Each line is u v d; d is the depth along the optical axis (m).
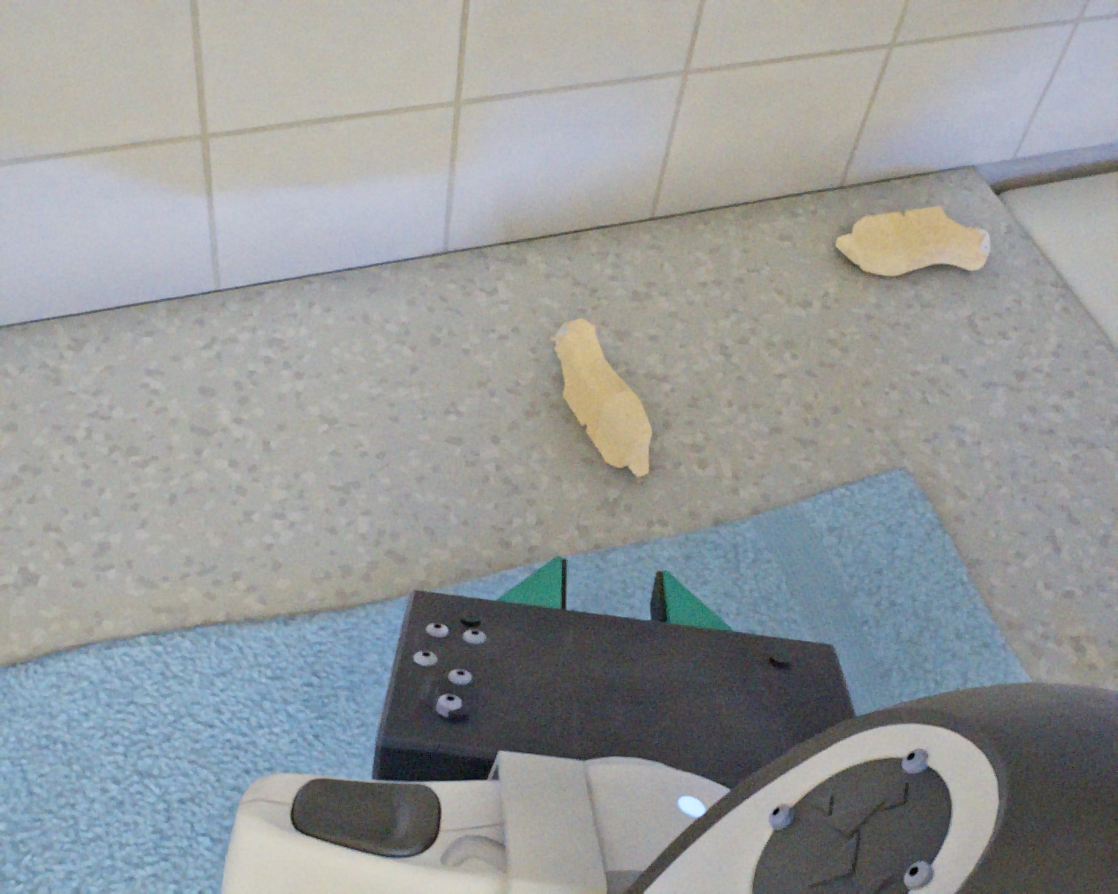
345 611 0.569
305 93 0.604
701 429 0.657
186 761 0.524
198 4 0.554
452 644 0.388
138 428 0.618
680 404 0.665
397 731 0.348
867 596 0.607
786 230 0.748
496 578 0.588
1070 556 0.638
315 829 0.297
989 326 0.722
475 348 0.670
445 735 0.349
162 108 0.585
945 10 0.699
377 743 0.345
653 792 0.305
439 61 0.615
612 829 0.293
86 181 0.599
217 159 0.614
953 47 0.721
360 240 0.680
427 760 0.346
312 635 0.561
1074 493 0.661
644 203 0.730
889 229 0.734
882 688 0.580
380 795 0.310
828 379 0.686
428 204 0.678
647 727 0.365
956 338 0.714
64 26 0.541
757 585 0.602
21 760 0.516
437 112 0.637
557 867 0.271
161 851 0.502
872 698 0.575
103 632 0.556
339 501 0.608
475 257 0.707
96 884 0.493
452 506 0.613
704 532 0.615
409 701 0.360
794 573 0.608
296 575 0.583
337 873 0.293
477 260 0.706
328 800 0.306
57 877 0.492
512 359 0.669
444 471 0.624
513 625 0.401
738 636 0.413
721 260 0.728
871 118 0.741
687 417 0.661
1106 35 0.755
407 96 0.624
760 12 0.658
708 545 0.611
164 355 0.645
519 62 0.631
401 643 0.385
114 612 0.562
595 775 0.311
